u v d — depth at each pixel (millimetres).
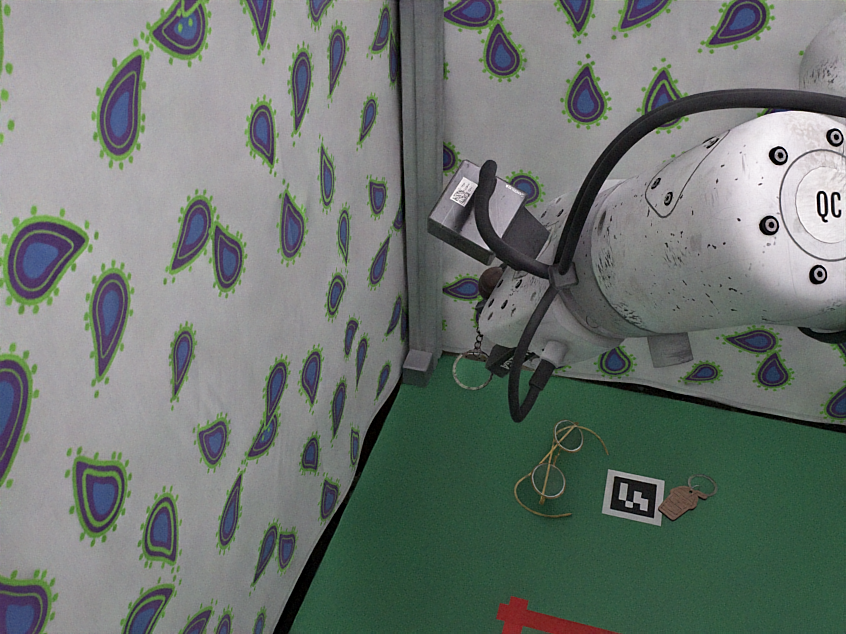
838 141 283
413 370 889
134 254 392
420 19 676
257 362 556
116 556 413
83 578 388
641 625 690
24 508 337
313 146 567
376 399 862
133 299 396
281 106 509
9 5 287
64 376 349
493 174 408
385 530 763
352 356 752
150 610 458
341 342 702
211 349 491
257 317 542
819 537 753
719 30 647
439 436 849
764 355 823
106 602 411
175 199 423
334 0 571
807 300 282
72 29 324
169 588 476
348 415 758
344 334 710
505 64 715
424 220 796
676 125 704
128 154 375
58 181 327
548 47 692
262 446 593
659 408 876
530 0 674
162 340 431
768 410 867
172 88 401
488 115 749
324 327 653
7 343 312
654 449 834
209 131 441
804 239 277
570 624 690
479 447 838
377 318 804
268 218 526
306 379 643
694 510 777
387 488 799
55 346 340
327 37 570
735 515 772
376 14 637
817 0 611
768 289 280
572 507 781
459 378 913
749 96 297
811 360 812
